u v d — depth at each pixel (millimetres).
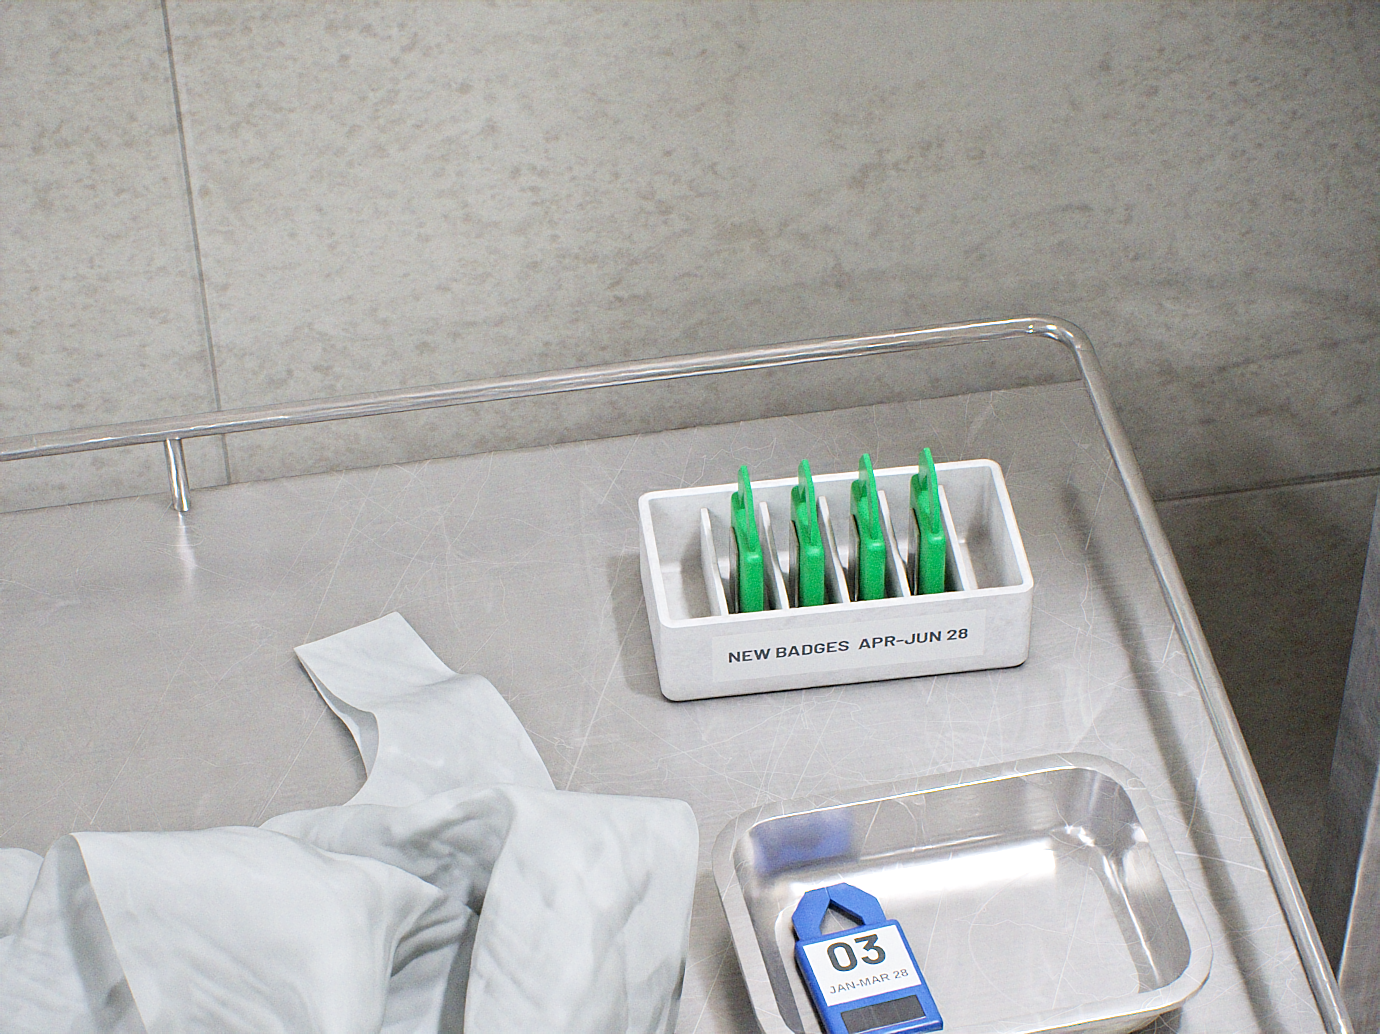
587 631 1476
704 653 1426
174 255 1544
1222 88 1564
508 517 1526
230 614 1489
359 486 1542
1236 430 1714
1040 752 1421
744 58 1515
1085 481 1531
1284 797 1914
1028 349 1657
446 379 1617
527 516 1526
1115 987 1330
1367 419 1722
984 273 1620
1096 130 1571
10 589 1504
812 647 1430
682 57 1510
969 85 1543
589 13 1487
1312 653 1836
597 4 1484
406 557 1510
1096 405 1494
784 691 1448
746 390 1649
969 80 1541
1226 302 1655
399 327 1592
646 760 1424
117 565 1512
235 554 1515
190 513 1534
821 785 1412
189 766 1429
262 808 1412
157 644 1478
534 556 1508
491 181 1542
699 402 1650
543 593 1493
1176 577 1417
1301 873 1963
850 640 1430
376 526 1524
